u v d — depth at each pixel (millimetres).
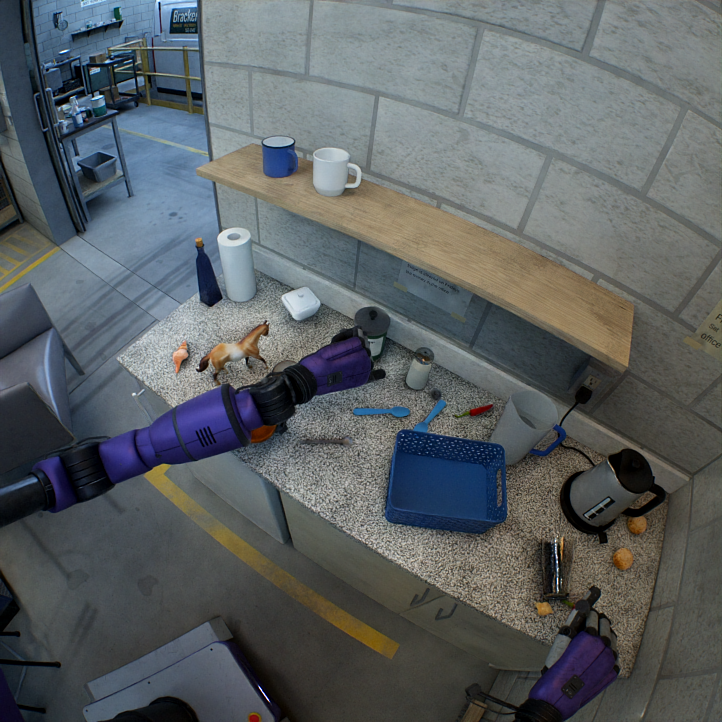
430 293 1092
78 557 1456
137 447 757
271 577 1574
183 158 3856
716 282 637
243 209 1272
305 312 1219
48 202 2486
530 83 614
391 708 1281
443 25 613
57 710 990
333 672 1356
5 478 1587
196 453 778
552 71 578
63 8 4333
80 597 1348
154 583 1468
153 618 1374
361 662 1394
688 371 793
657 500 822
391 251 789
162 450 760
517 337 1030
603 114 580
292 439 1024
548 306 727
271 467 968
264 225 1270
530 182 749
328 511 917
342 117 868
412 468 1005
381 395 1141
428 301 1115
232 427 773
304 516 1087
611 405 989
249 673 1154
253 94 937
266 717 1020
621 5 427
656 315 766
